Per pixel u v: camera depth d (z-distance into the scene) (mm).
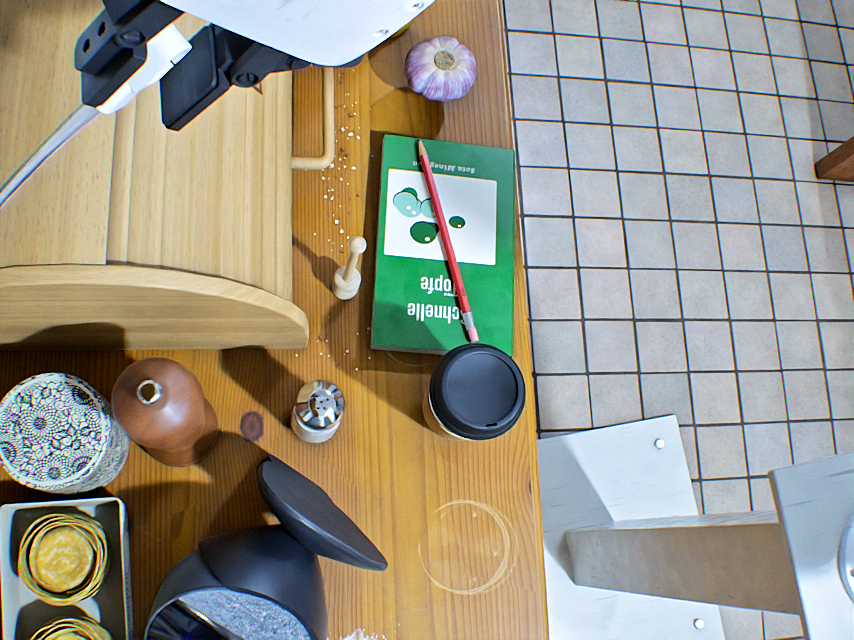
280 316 551
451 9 748
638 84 1792
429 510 640
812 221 1796
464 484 649
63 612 572
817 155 1842
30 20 496
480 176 696
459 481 649
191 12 274
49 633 544
